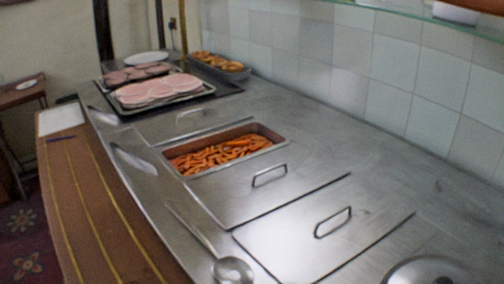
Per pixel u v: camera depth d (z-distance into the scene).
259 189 0.703
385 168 0.771
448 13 0.495
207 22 1.583
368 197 0.666
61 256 0.590
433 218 0.601
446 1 0.237
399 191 0.689
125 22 2.228
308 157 0.809
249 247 0.555
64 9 1.885
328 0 0.674
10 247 1.470
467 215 0.594
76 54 2.114
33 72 1.954
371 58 0.896
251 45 1.352
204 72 1.417
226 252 0.554
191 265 0.524
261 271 0.514
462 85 0.686
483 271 0.452
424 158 0.802
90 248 0.626
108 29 2.166
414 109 0.836
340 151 0.845
